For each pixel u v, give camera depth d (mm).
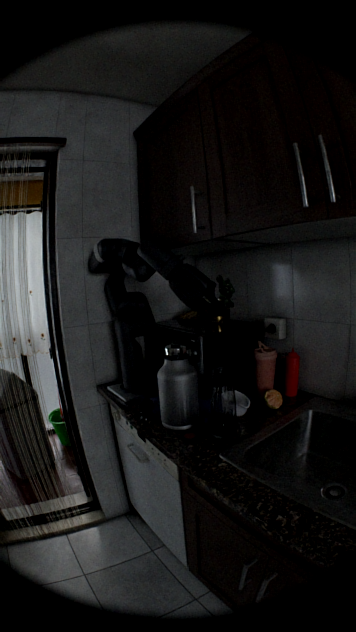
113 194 1227
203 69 715
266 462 739
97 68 855
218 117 761
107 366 1291
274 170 639
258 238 888
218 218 846
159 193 1136
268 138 626
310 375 986
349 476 659
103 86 1014
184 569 950
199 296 792
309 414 845
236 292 1286
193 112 846
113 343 1300
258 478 549
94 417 1266
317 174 530
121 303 1126
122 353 1108
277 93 550
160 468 890
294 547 344
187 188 968
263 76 564
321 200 540
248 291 1221
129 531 1233
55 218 1136
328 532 340
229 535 575
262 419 840
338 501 567
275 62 504
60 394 1390
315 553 303
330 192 477
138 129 1175
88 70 856
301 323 1003
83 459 1324
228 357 1036
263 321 1169
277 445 763
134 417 922
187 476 721
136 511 1394
